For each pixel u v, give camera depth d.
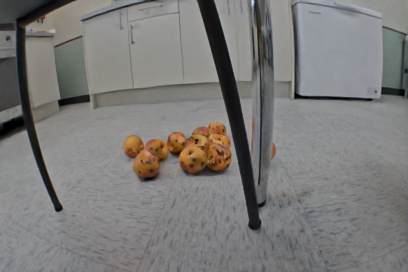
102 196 0.429
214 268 0.247
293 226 0.308
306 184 0.424
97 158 0.640
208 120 1.000
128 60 1.431
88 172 0.543
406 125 0.704
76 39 1.956
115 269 0.237
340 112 1.011
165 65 1.418
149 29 1.327
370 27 1.056
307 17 1.145
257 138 0.325
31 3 0.161
